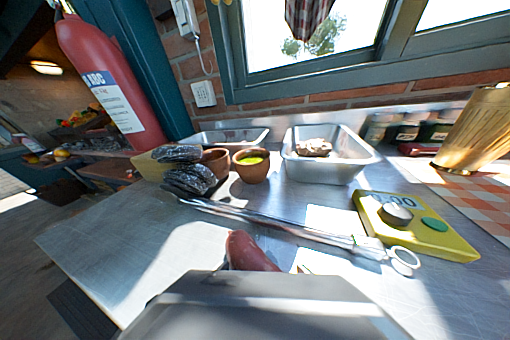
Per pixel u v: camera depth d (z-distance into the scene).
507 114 0.160
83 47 0.308
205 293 0.050
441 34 0.255
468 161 0.200
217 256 0.151
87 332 0.708
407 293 0.106
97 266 0.160
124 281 0.141
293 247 0.149
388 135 0.349
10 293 0.938
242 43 0.403
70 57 0.317
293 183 0.252
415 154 0.276
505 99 0.157
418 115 0.279
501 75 0.255
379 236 0.133
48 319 0.782
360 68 0.315
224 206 0.207
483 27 0.236
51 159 1.339
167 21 0.396
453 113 0.262
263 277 0.062
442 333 0.088
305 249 0.145
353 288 0.053
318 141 0.329
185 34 0.372
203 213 0.214
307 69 0.381
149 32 0.400
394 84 0.311
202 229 0.187
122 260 0.162
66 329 0.733
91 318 0.757
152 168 0.289
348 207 0.187
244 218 0.172
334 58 0.349
